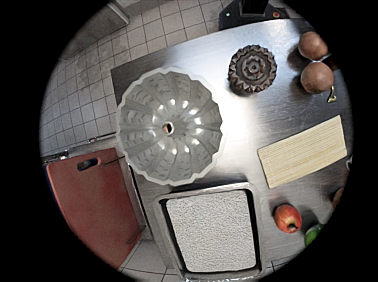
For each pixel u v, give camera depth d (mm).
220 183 378
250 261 348
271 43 323
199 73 359
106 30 1245
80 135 1505
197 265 371
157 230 425
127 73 390
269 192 360
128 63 386
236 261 351
